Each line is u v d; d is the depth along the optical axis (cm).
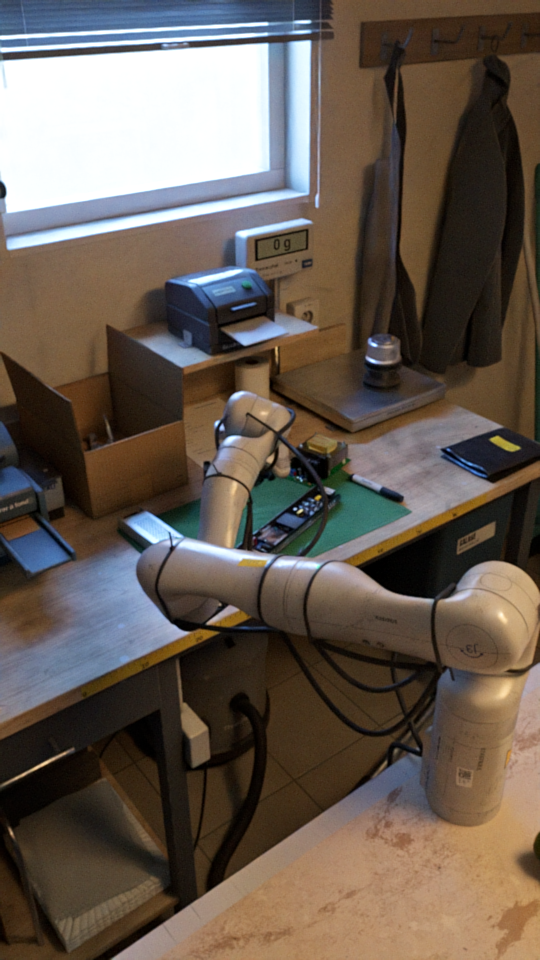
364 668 254.6
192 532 160.7
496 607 85.0
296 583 97.8
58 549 143.9
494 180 223.9
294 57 196.8
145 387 177.1
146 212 193.9
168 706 145.2
